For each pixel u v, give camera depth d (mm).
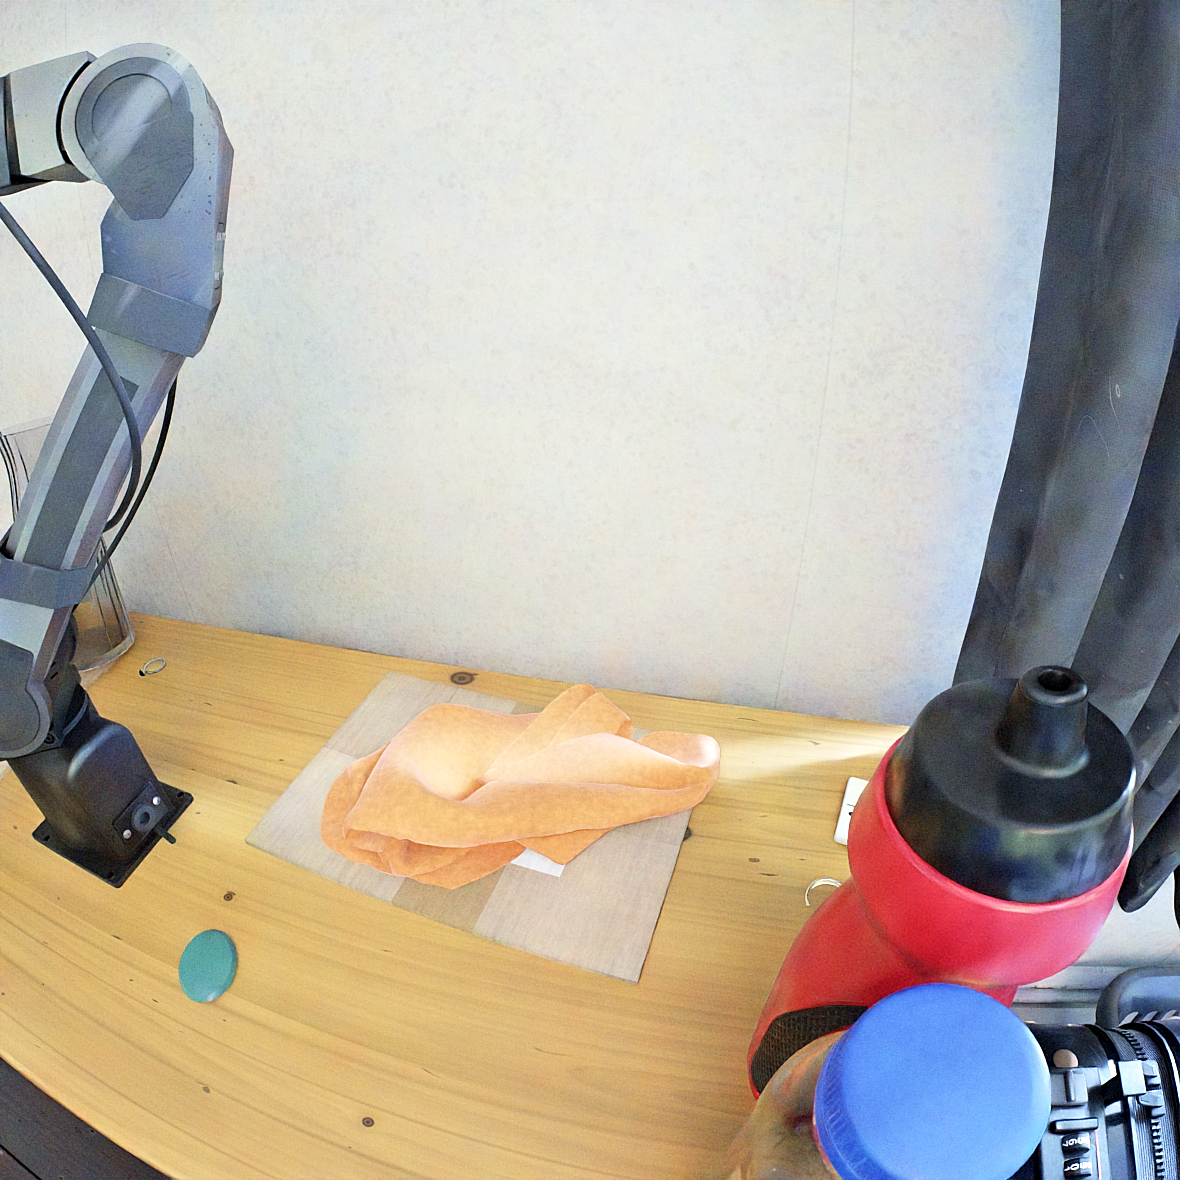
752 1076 231
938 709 146
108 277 211
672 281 359
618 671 527
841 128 291
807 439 393
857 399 372
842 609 451
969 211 297
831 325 352
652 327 377
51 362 483
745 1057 260
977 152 278
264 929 310
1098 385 222
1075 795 115
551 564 486
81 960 279
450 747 387
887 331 345
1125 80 163
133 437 244
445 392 429
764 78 285
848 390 370
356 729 433
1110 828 110
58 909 303
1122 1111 233
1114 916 567
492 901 328
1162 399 239
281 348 434
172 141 189
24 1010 248
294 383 448
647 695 467
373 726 436
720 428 402
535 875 341
